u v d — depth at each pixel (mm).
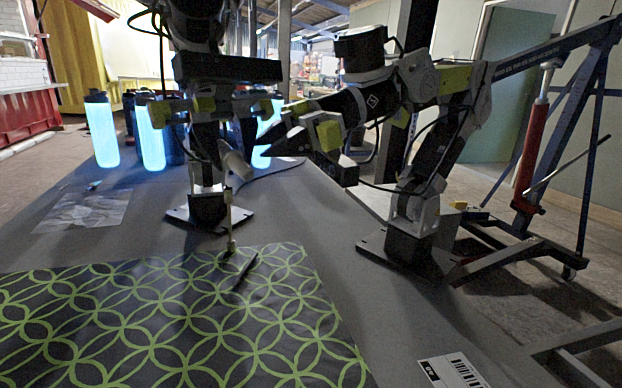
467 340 434
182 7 306
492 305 1644
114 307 456
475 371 388
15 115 3953
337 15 12241
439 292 529
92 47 5837
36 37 4559
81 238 630
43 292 478
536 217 2775
